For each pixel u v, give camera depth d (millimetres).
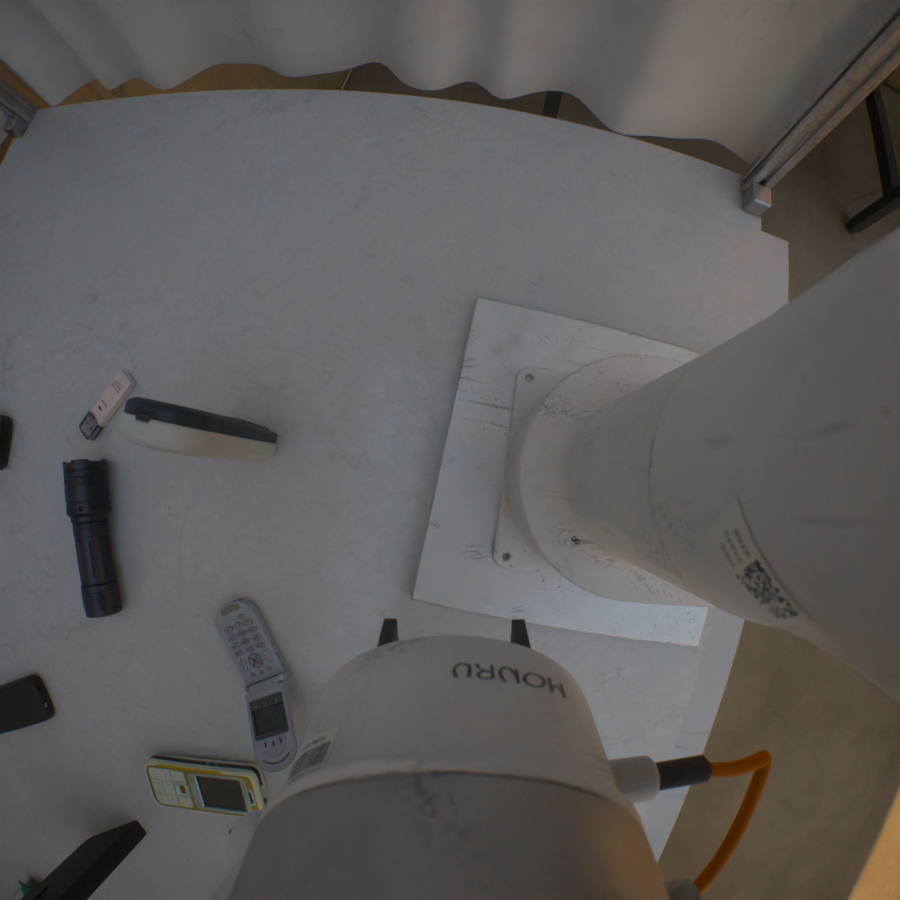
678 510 90
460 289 297
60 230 303
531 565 272
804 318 56
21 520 288
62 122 311
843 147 1187
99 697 280
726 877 1042
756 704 1081
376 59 306
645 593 202
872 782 1056
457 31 254
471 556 277
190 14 252
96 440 292
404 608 285
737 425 67
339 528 288
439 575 277
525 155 303
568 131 305
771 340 65
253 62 309
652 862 52
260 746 241
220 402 293
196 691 281
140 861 270
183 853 271
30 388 294
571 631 284
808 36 183
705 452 78
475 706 83
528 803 51
